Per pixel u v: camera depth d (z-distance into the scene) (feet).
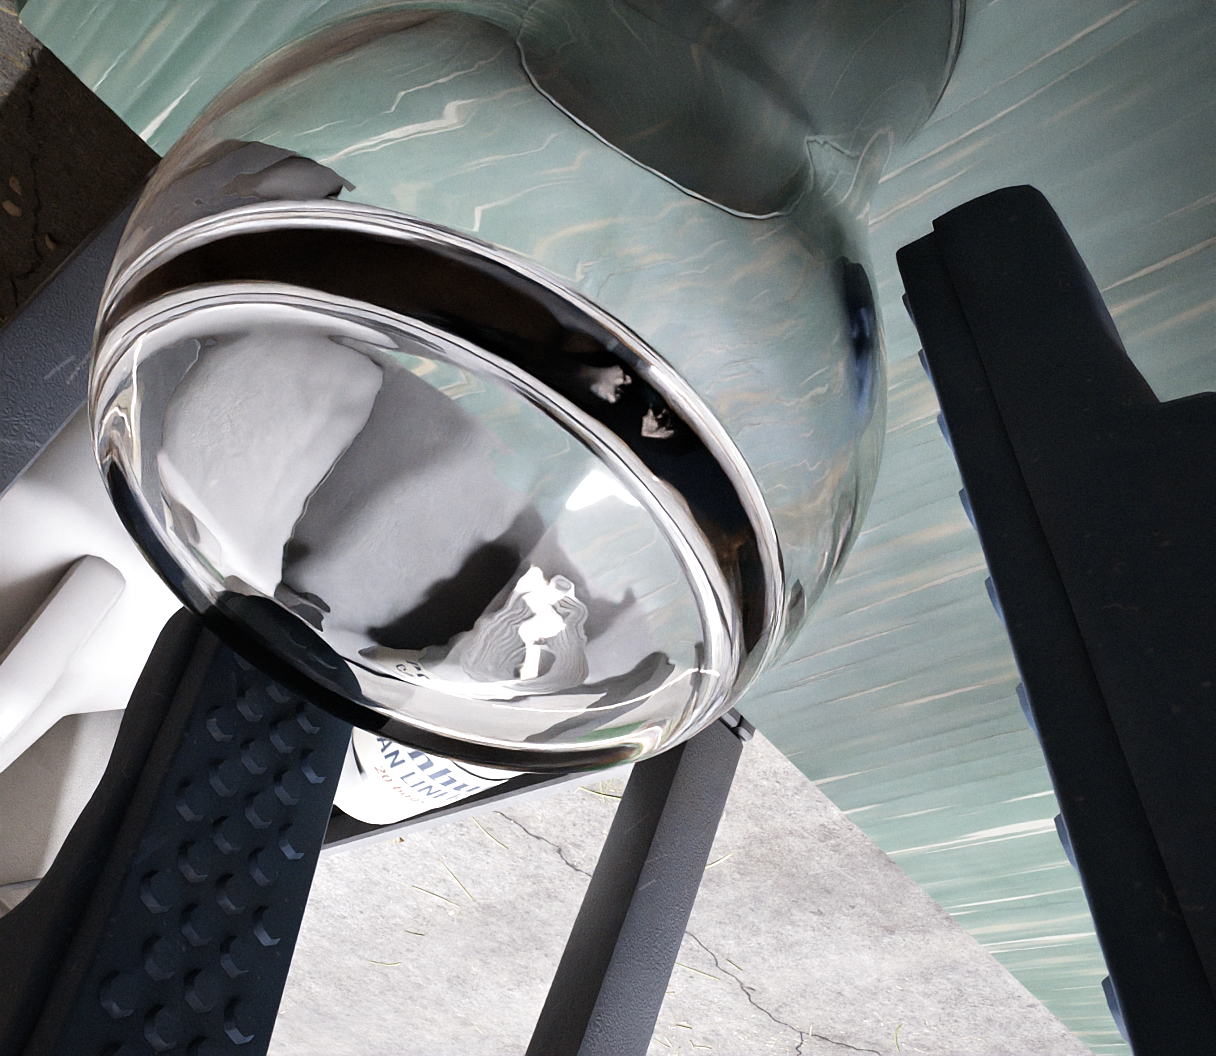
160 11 0.592
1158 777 0.180
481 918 5.471
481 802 3.256
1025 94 0.498
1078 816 0.186
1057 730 0.199
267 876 0.351
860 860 4.293
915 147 0.527
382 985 6.324
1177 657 0.192
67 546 2.115
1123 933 0.170
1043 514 0.230
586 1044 2.218
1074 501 0.227
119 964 0.300
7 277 3.577
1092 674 0.203
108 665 2.180
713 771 2.625
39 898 0.319
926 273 0.315
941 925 4.418
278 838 0.365
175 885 0.324
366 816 3.035
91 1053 0.284
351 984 6.439
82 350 1.960
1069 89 0.492
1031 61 0.489
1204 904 0.164
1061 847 0.820
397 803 2.941
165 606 2.172
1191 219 0.513
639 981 2.335
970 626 0.708
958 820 0.833
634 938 2.356
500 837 4.932
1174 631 0.196
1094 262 0.538
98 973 0.294
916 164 0.532
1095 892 0.176
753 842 4.416
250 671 0.383
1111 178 0.511
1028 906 0.876
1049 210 0.315
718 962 5.097
